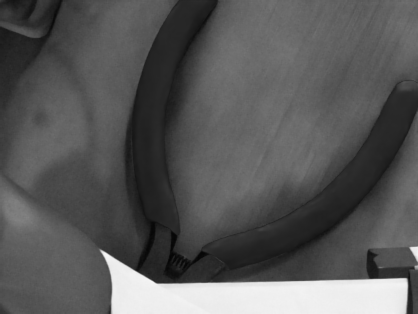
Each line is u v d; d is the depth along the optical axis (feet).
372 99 1.067
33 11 0.970
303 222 1.050
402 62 1.062
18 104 1.074
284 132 1.072
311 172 1.077
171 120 1.073
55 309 0.224
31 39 1.065
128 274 0.286
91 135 1.076
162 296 0.285
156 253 1.057
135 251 1.090
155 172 1.048
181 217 1.085
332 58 1.062
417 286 0.602
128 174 1.080
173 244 1.061
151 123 1.041
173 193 1.082
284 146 1.074
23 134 1.077
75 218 1.087
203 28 1.061
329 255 1.086
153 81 1.036
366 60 1.062
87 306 0.236
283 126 1.071
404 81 1.041
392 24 1.057
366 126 1.070
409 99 1.034
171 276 1.066
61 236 0.268
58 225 0.273
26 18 0.963
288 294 0.613
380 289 0.621
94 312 0.236
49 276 0.241
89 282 0.250
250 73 1.066
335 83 1.065
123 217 1.086
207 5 1.029
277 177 1.078
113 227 1.087
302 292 0.617
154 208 1.051
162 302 0.282
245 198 1.081
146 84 1.037
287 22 1.059
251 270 1.090
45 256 0.252
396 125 1.037
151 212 1.052
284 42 1.061
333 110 1.069
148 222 1.086
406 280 0.640
